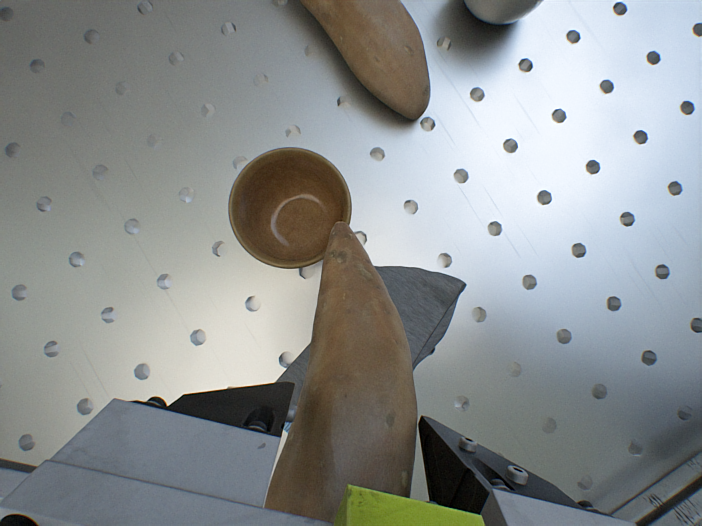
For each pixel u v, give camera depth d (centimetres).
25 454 28.1
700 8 32.2
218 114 30.3
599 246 30.5
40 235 29.2
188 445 8.3
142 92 30.2
